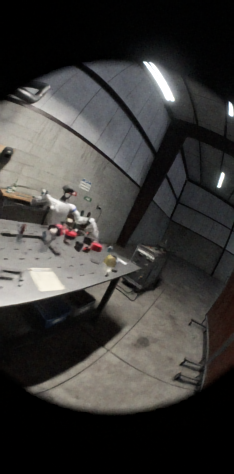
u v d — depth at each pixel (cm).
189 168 995.1
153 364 116.7
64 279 73.6
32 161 216.7
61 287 65.7
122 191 488.6
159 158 548.8
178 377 88.9
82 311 135.6
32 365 67.0
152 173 563.1
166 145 532.6
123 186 479.6
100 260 122.9
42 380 56.6
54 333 97.4
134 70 212.7
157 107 411.2
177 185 1034.2
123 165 452.6
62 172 282.9
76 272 86.6
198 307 321.1
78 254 113.8
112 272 110.5
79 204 368.0
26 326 87.3
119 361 112.4
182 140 495.0
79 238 154.2
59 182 289.9
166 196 927.0
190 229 1169.6
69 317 124.9
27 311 103.3
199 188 1130.8
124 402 56.6
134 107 337.0
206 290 518.6
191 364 118.2
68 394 52.9
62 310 121.8
